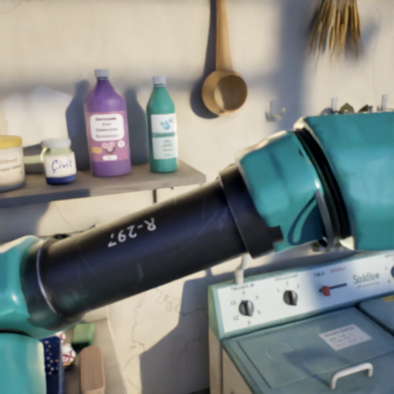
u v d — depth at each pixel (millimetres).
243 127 1155
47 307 243
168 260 237
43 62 934
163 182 897
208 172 1158
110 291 246
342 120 223
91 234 254
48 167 864
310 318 1203
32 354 252
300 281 1218
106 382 913
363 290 1281
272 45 1113
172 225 236
